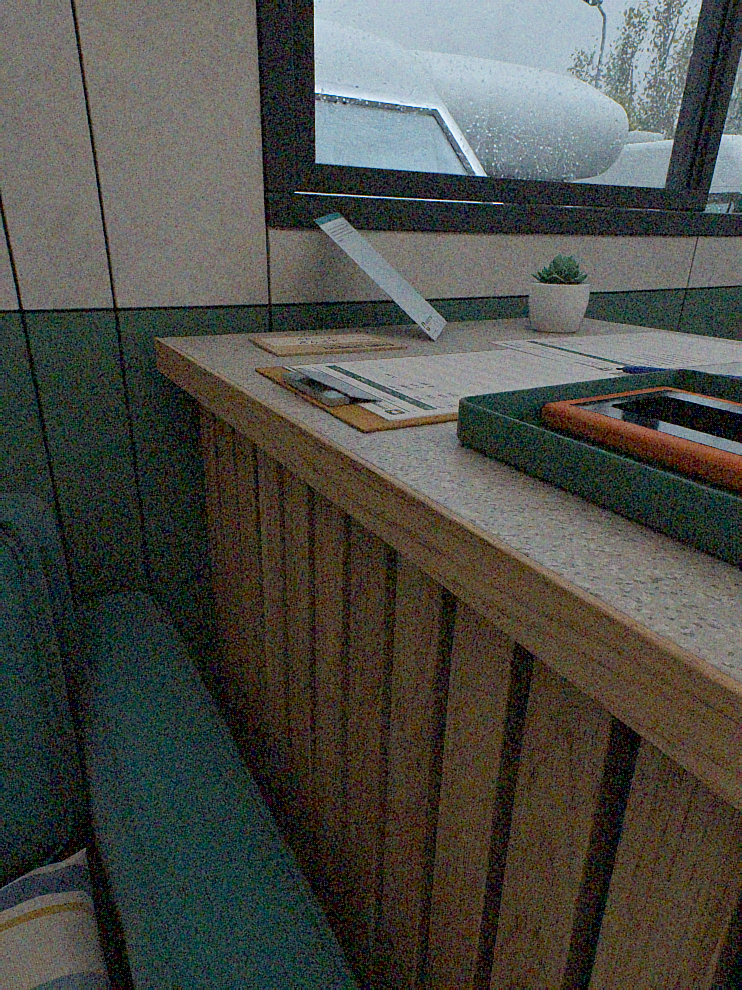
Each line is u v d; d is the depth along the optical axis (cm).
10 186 70.0
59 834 65.2
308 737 67.4
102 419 82.6
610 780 32.1
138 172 75.5
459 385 57.8
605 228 114.0
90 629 78.2
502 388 57.1
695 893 27.9
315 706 66.2
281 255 87.1
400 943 55.9
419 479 36.8
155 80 73.4
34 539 62.2
